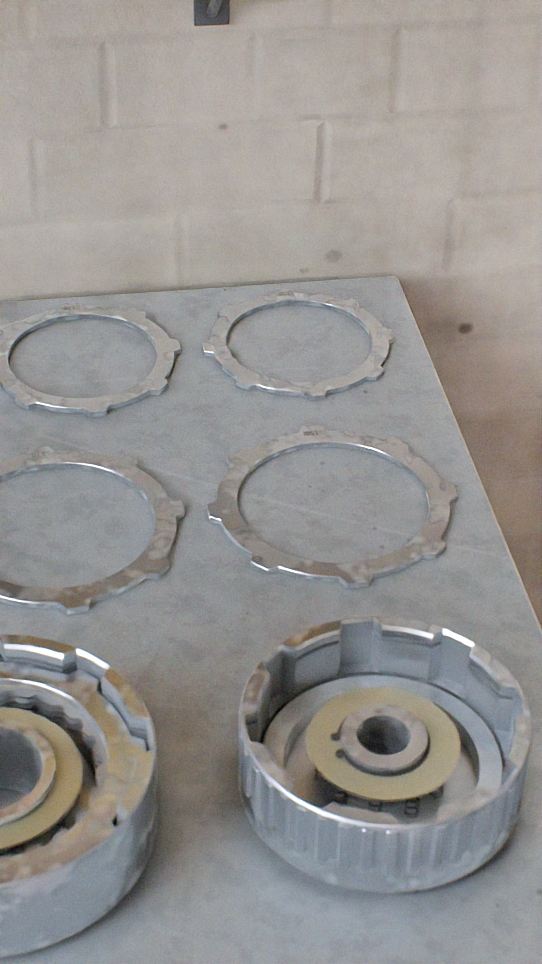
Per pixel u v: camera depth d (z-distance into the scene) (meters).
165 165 1.255
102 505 1.104
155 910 0.860
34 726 0.898
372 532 1.089
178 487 1.120
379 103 1.253
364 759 0.887
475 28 1.229
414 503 1.113
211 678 0.986
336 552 1.074
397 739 0.919
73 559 1.063
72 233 1.277
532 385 1.431
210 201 1.279
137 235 1.286
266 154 1.263
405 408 1.193
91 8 1.175
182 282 1.317
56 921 0.826
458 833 0.847
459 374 1.412
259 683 0.906
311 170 1.277
